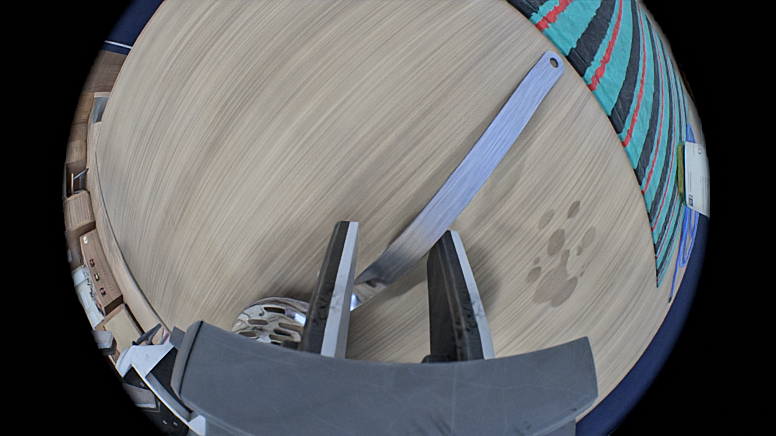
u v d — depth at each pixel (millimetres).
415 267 128
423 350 136
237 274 133
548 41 107
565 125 114
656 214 113
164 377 152
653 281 126
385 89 116
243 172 124
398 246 94
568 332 133
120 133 123
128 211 134
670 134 99
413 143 119
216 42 113
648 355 222
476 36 110
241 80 117
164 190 128
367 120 119
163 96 118
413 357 137
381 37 112
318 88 117
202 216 129
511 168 119
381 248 127
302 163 123
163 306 145
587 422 258
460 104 116
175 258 135
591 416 271
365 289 101
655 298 130
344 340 74
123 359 81
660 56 77
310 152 122
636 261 124
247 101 119
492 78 113
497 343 135
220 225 129
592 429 186
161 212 131
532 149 117
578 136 115
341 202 125
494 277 128
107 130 123
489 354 52
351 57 114
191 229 131
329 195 124
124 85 116
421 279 129
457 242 94
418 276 129
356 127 119
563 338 134
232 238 130
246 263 132
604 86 104
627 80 100
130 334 847
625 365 148
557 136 115
